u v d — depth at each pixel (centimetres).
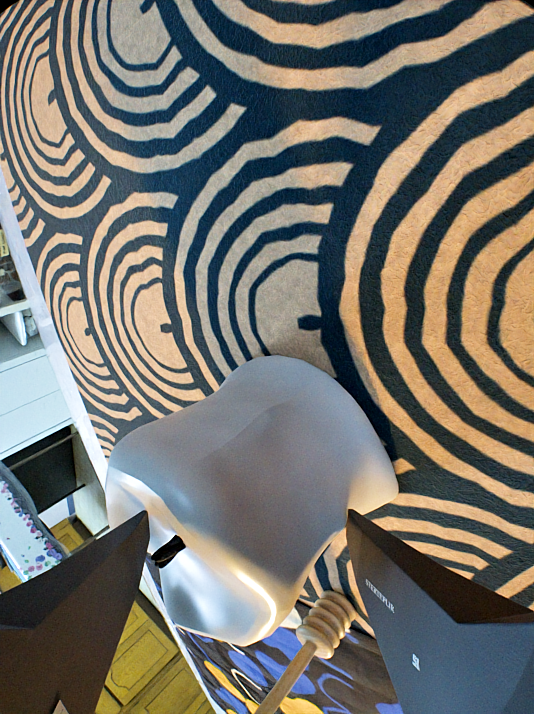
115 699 249.1
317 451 11.3
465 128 8.4
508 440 10.7
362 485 12.6
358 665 20.0
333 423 12.1
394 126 9.4
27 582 7.2
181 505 8.2
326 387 12.7
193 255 15.6
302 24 9.6
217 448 9.7
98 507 292.9
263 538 8.9
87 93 15.7
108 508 12.2
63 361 29.3
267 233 13.0
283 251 12.9
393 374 12.2
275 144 11.6
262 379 13.1
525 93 7.4
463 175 8.9
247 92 11.4
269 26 10.1
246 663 30.2
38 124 19.0
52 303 25.7
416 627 7.6
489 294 9.6
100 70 14.7
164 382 20.7
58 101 17.2
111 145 16.1
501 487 11.3
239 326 15.6
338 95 9.9
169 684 266.5
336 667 21.5
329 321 12.9
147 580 38.8
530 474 10.6
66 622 6.8
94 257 20.2
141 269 18.1
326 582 18.8
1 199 26.0
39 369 178.3
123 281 19.4
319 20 9.3
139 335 20.4
